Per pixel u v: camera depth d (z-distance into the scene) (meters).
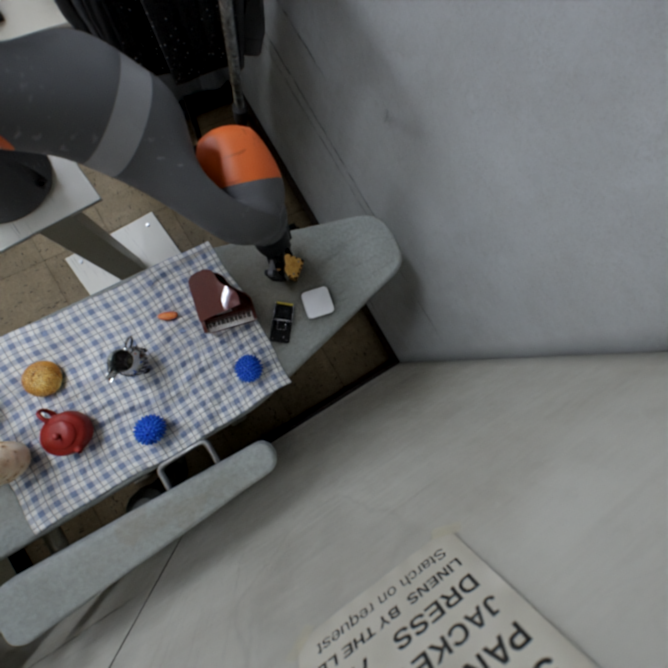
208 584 0.646
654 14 0.379
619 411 0.474
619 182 0.490
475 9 0.544
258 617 0.479
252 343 0.837
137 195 1.714
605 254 0.558
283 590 0.506
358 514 0.590
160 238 1.695
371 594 0.402
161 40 0.810
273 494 0.915
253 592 0.542
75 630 0.781
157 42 0.843
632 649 0.236
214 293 0.719
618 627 0.251
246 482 0.668
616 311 0.591
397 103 0.807
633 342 0.592
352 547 0.513
